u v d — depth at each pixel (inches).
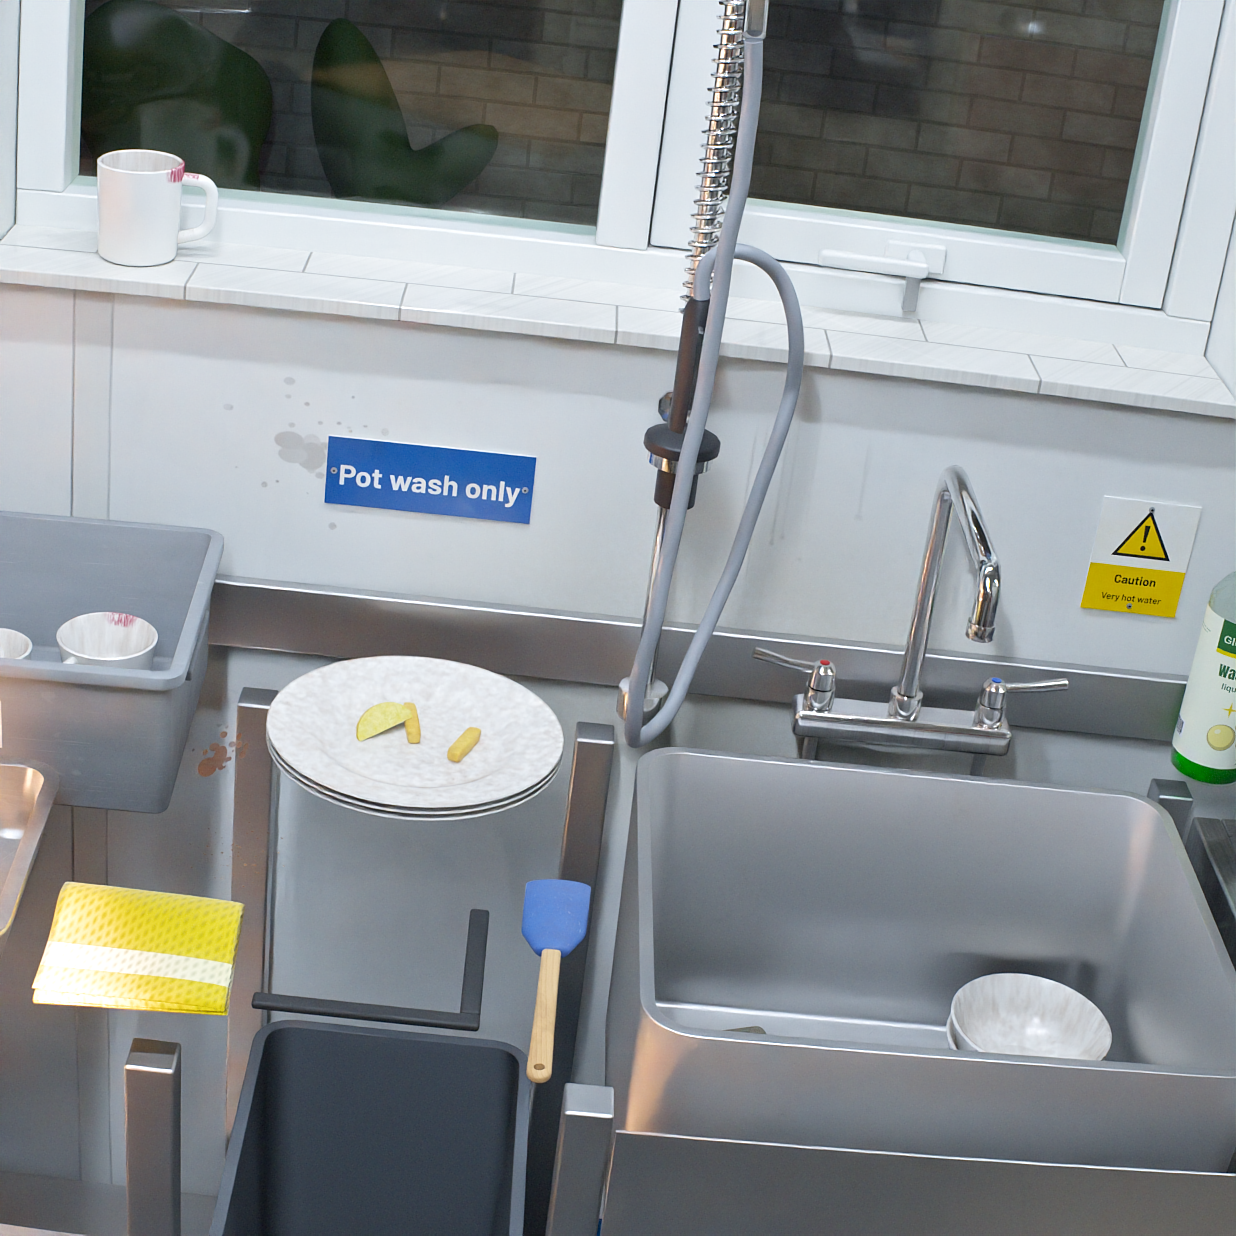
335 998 92.02
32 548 79.34
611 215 81.63
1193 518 82.08
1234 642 80.08
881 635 84.40
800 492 81.68
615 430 80.51
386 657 81.27
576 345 79.01
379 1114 83.72
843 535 82.48
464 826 88.17
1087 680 84.37
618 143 80.38
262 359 79.13
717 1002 85.40
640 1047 66.60
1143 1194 64.05
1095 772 87.26
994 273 83.22
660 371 79.48
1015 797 81.43
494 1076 82.94
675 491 68.23
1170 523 82.18
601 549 82.68
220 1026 92.70
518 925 90.36
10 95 78.38
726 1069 65.68
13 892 62.80
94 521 79.19
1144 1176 63.72
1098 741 86.61
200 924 66.14
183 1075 93.92
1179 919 76.70
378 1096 83.35
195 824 88.08
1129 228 83.09
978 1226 64.51
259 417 80.15
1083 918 83.87
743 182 64.39
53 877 89.24
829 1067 65.67
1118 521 82.13
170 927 65.84
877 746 86.62
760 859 82.51
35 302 78.01
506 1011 92.36
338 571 83.01
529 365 79.34
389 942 90.72
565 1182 64.40
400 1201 85.57
